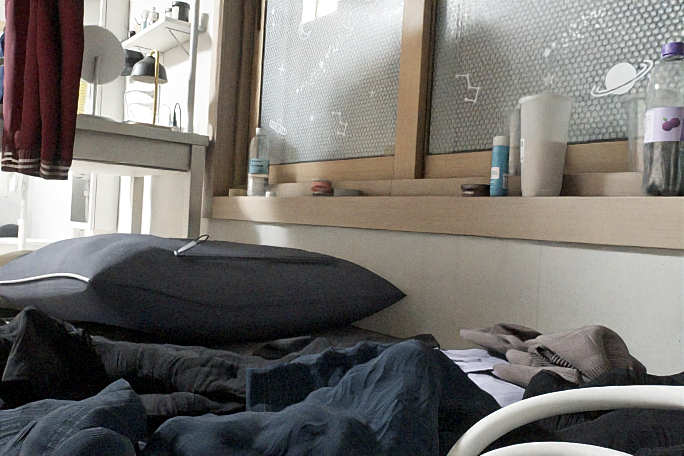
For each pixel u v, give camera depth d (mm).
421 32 1363
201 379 543
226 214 1854
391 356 464
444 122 1422
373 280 1138
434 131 1445
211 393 531
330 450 354
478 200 1074
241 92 1974
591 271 914
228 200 1848
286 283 977
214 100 1958
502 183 1053
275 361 579
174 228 2214
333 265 1101
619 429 458
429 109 1386
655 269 839
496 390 663
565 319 944
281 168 1817
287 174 1789
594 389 426
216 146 1940
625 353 631
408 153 1380
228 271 916
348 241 1390
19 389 542
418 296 1203
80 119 1687
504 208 1028
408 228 1213
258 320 933
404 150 1391
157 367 558
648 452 381
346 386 452
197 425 354
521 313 1009
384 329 1278
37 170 1343
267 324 952
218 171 1954
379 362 462
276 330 981
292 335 1050
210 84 1987
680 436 433
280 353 806
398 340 998
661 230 821
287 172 1789
